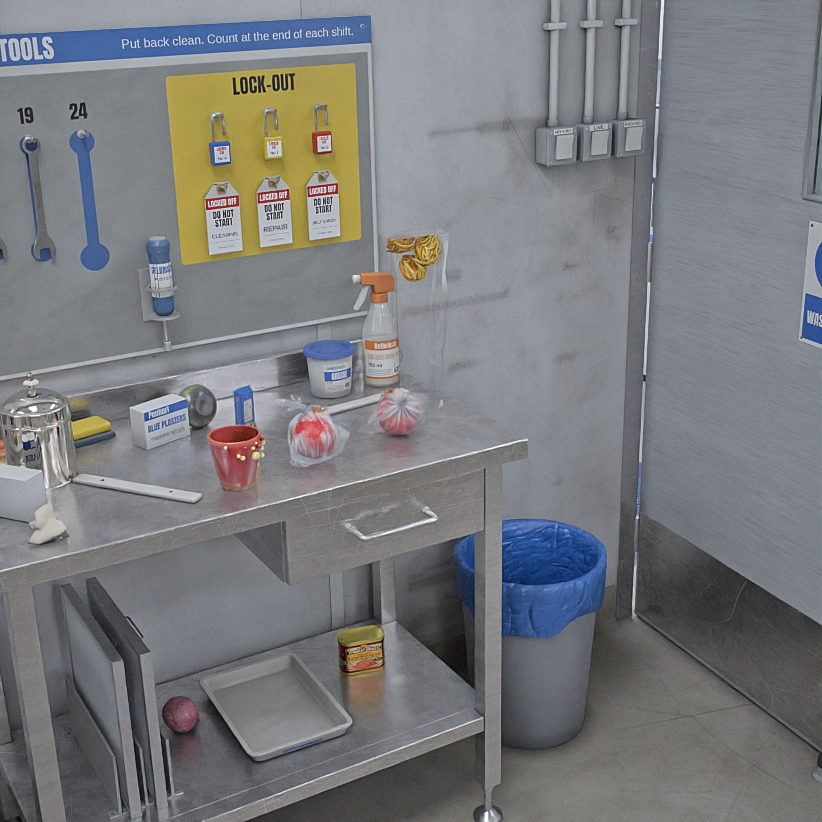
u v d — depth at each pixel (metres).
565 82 2.782
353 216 2.591
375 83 2.544
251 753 2.376
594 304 3.019
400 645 2.788
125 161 2.313
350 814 2.659
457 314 2.821
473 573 2.729
